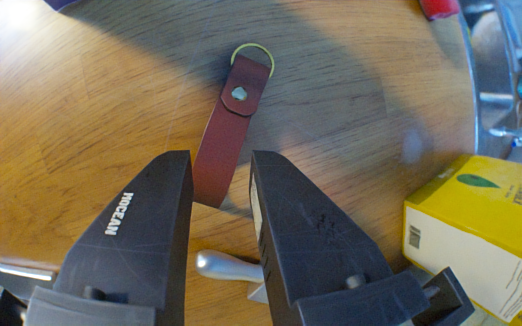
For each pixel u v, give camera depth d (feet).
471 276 0.428
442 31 0.665
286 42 0.499
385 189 0.686
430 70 0.667
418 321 0.174
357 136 0.609
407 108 0.654
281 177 0.278
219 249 0.555
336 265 0.175
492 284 0.337
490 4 0.938
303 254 0.183
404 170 0.701
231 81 0.434
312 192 0.260
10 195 0.343
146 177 0.245
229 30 0.456
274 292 0.186
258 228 0.267
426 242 0.639
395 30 0.585
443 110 0.728
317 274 0.166
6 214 0.341
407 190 0.728
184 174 0.260
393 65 0.605
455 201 0.572
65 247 0.426
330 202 0.248
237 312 0.618
